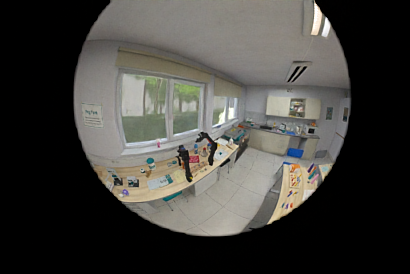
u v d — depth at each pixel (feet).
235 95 7.805
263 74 5.073
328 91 2.417
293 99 5.935
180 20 1.402
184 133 4.113
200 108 4.928
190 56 3.557
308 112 4.065
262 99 8.779
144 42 1.973
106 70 1.124
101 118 0.986
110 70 1.267
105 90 1.183
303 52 1.476
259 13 0.979
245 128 7.983
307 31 0.570
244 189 2.657
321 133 2.623
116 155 1.154
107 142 0.996
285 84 6.558
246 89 10.452
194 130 4.678
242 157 6.114
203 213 1.116
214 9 1.117
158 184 1.351
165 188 1.335
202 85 4.893
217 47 2.735
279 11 0.682
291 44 1.483
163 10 0.959
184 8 1.043
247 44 2.285
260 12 0.942
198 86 4.706
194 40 2.335
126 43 1.529
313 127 3.219
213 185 3.215
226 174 4.203
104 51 0.838
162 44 2.370
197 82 4.670
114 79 1.455
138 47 1.965
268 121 7.966
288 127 6.078
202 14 1.270
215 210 1.346
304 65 1.910
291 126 5.830
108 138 1.087
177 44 2.509
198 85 4.652
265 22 1.172
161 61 2.765
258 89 9.210
